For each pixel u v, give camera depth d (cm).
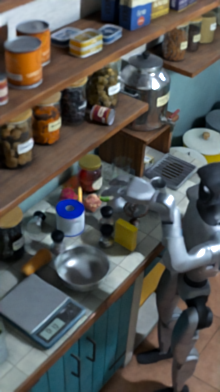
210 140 279.5
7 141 154.5
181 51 220.1
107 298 175.3
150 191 155.6
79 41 152.0
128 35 170.4
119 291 179.7
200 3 201.8
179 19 185.2
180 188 221.8
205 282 196.0
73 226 193.8
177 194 218.6
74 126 179.7
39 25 146.8
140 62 202.3
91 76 179.6
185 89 287.5
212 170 160.9
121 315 208.5
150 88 202.1
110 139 224.2
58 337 159.1
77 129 178.4
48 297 169.8
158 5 182.6
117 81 182.4
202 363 252.8
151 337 265.0
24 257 188.2
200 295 195.8
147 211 198.4
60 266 181.4
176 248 154.4
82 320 167.9
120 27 168.9
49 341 157.3
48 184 212.9
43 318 163.1
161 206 153.1
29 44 136.0
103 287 179.0
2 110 130.5
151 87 202.1
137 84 202.2
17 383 148.2
